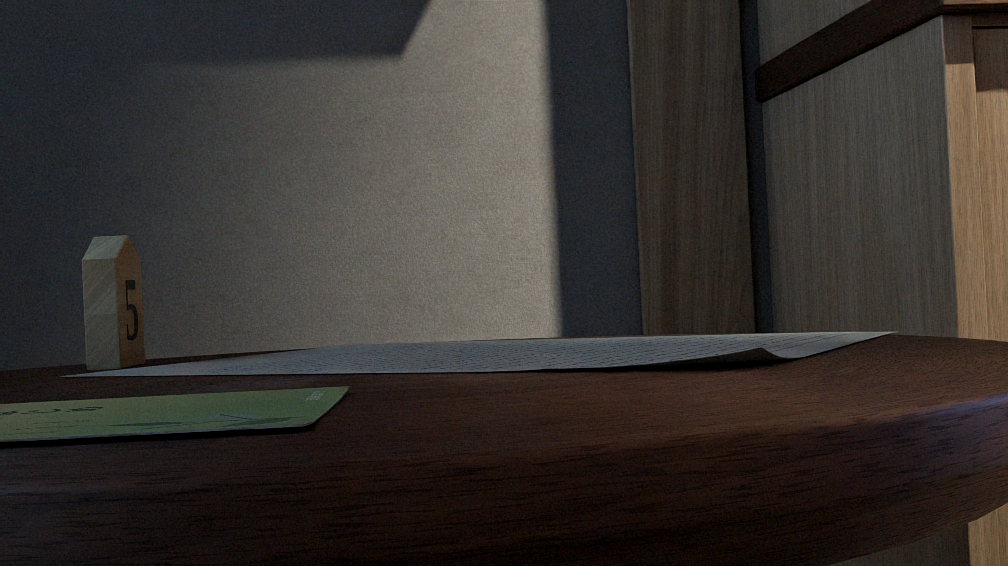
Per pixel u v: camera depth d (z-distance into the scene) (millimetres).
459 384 363
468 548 207
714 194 1064
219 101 1027
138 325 581
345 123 1038
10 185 1009
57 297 1012
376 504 204
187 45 1025
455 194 1047
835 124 907
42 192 1011
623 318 1061
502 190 1051
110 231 1017
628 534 215
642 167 1057
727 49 1066
